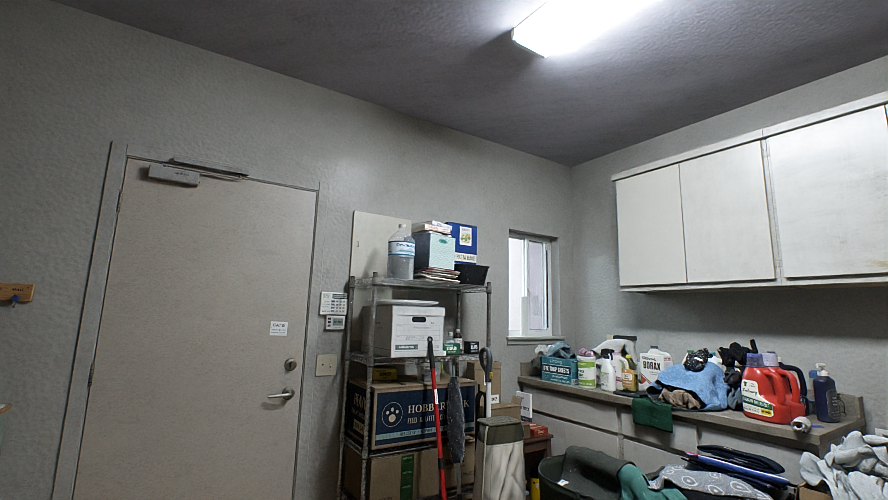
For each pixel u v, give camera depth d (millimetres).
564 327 3396
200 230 2058
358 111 2619
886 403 1908
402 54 2169
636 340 2992
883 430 1903
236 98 2228
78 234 1797
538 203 3414
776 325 2301
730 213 2272
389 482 2019
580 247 3513
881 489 1242
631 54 2109
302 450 2175
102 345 1795
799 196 2019
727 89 2394
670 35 1958
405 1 1799
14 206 1695
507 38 2019
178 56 2099
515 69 2270
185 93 2096
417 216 2759
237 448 2024
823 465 1432
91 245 1816
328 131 2492
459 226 2675
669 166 2597
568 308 3451
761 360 2341
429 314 2235
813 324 2166
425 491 2121
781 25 1865
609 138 3094
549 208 3480
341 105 2560
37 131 1764
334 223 2439
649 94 2476
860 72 2119
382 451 2104
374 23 1942
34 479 1625
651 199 2674
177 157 2006
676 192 2540
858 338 2015
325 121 2490
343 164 2518
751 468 1714
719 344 2533
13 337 1645
